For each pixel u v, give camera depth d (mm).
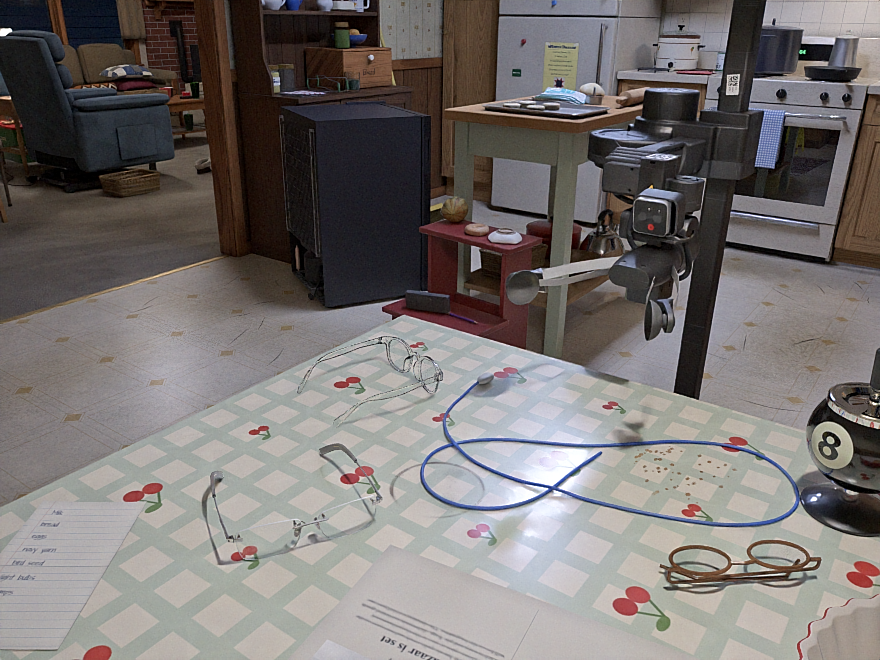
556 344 2733
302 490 736
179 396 2472
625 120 2681
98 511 699
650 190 859
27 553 644
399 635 562
